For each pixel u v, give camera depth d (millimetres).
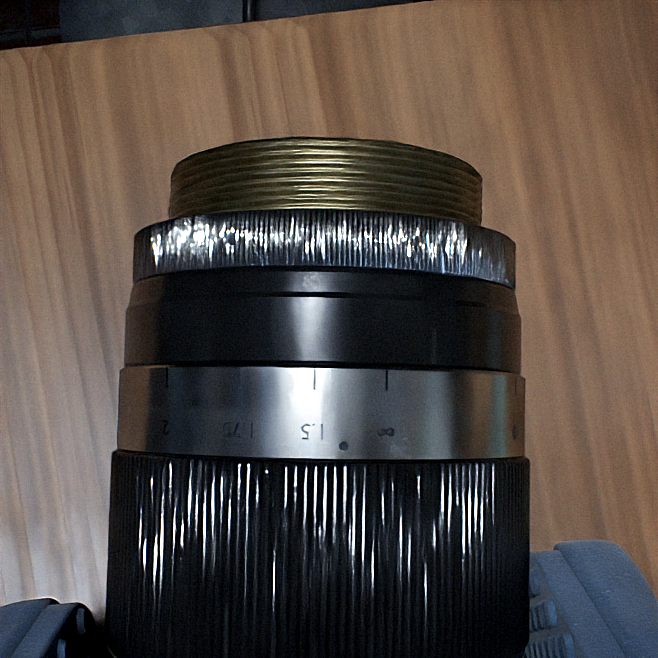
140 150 152
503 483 112
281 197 111
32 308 147
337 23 159
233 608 102
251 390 104
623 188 165
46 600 120
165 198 152
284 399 104
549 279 162
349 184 111
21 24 998
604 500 160
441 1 164
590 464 160
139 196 151
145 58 153
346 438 103
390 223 107
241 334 106
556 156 164
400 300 106
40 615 117
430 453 106
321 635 101
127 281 150
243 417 104
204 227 110
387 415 104
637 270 165
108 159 151
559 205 163
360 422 104
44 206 149
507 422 114
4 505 144
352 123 158
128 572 112
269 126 156
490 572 109
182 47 155
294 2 773
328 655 101
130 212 151
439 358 108
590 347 162
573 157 164
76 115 151
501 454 113
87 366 148
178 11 758
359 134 158
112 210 151
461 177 120
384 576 102
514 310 120
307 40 158
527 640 119
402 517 103
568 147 164
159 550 108
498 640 110
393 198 113
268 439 103
